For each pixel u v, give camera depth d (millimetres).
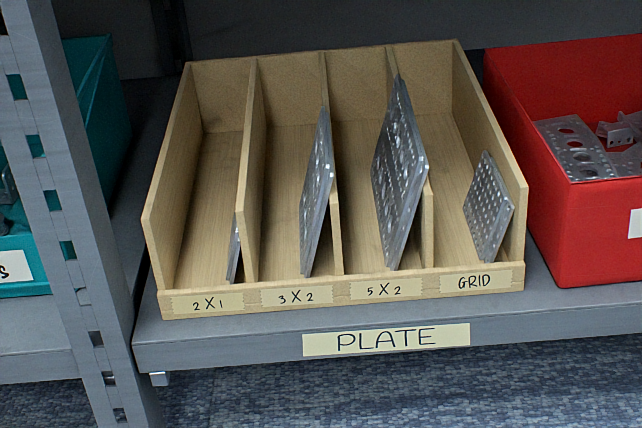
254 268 574
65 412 702
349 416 672
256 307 574
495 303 565
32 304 606
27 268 598
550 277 585
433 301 572
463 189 677
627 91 753
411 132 577
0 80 445
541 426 647
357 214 658
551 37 969
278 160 745
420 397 683
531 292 572
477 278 566
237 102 785
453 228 631
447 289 570
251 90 698
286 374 719
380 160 673
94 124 694
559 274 565
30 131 463
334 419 670
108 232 537
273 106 788
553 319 562
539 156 580
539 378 691
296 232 643
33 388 730
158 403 637
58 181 482
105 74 742
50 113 457
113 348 557
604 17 957
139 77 980
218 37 956
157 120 857
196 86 774
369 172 713
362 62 766
